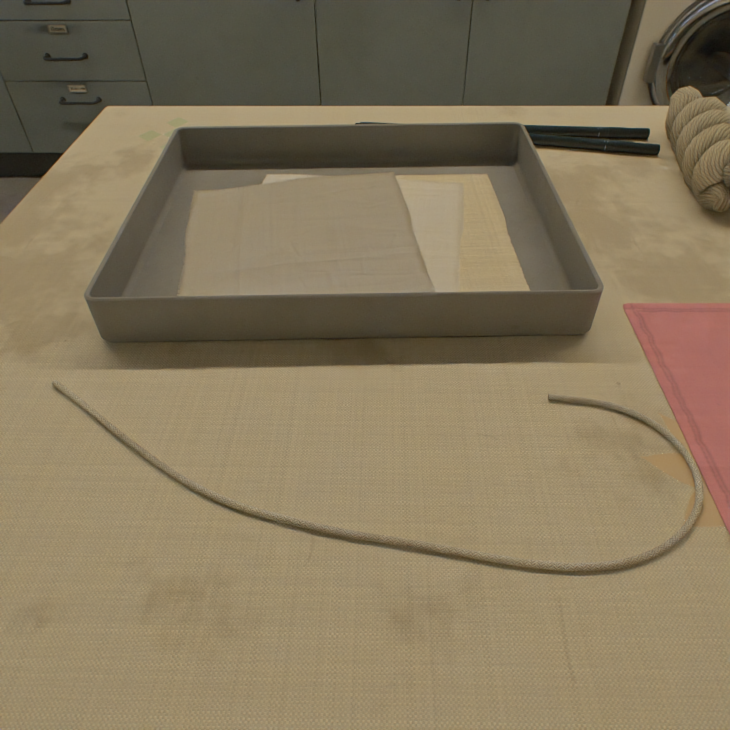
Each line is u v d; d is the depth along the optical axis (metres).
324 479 0.288
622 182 0.505
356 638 0.234
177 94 2.086
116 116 0.618
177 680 0.223
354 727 0.211
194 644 0.233
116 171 0.527
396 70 2.018
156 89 2.076
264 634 0.235
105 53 1.999
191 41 1.969
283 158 0.530
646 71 1.998
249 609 0.242
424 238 0.431
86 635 0.235
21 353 0.355
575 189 0.497
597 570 0.252
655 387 0.331
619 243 0.437
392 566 0.255
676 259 0.421
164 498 0.281
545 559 0.257
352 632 0.235
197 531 0.268
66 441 0.306
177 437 0.308
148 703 0.218
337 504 0.278
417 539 0.265
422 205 0.466
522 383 0.334
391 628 0.236
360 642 0.233
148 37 1.963
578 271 0.376
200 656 0.229
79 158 0.547
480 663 0.227
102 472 0.292
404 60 1.996
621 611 0.241
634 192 0.492
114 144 0.568
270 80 2.048
